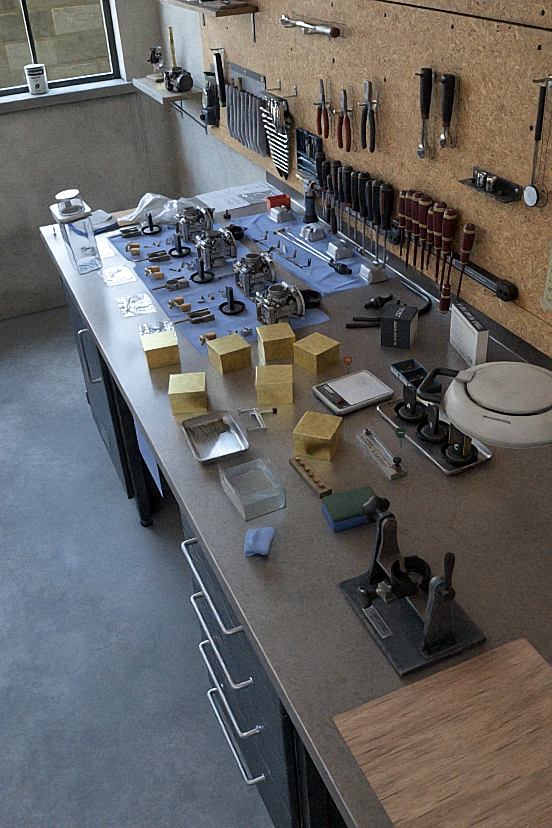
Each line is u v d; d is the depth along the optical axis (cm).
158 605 248.0
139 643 235.8
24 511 289.9
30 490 300.0
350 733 105.7
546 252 163.3
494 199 174.5
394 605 122.3
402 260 222.8
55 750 207.2
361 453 157.3
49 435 330.0
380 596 124.0
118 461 272.5
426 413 166.4
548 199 158.4
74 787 198.1
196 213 253.5
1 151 383.0
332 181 237.7
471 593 125.2
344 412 168.0
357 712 108.3
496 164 170.5
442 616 111.8
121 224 272.8
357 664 115.2
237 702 175.3
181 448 162.3
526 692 109.2
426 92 182.6
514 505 141.8
